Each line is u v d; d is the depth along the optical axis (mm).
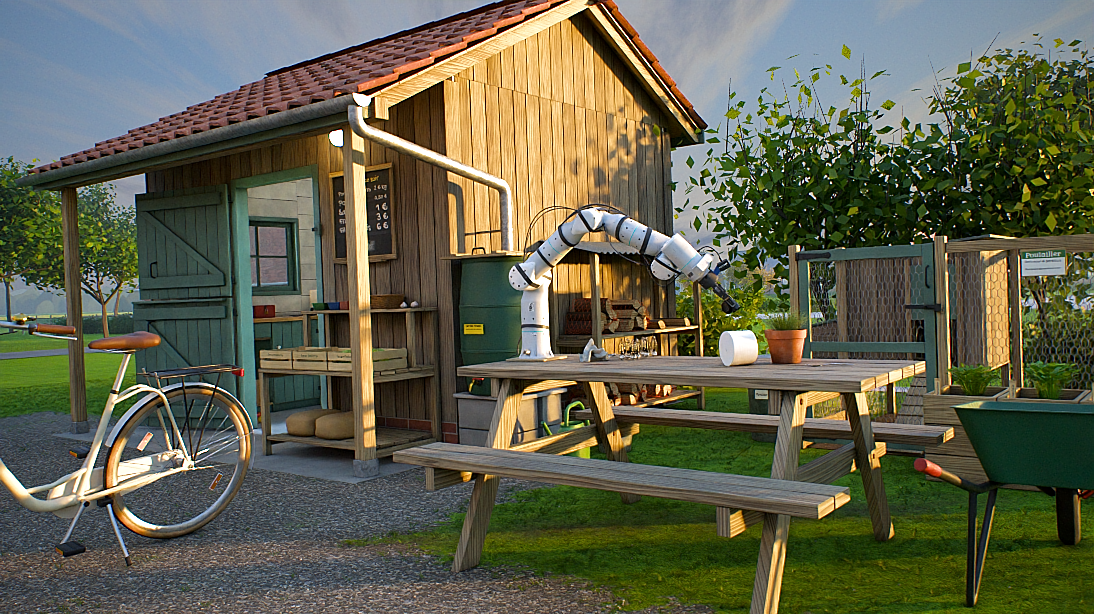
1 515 4562
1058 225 7535
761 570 2656
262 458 5879
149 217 7486
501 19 6014
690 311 8913
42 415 8802
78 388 7407
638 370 3256
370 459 5158
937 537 3556
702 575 3187
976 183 7392
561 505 4297
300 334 8538
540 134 6473
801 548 3469
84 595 3228
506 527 3932
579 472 2904
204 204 7196
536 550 3567
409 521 4102
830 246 7836
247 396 7209
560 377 3370
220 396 4058
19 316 3156
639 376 3149
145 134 6861
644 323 6885
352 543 3772
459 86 5794
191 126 6041
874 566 3224
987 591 2935
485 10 7426
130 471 3825
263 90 7279
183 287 7368
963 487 2637
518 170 6262
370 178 6134
